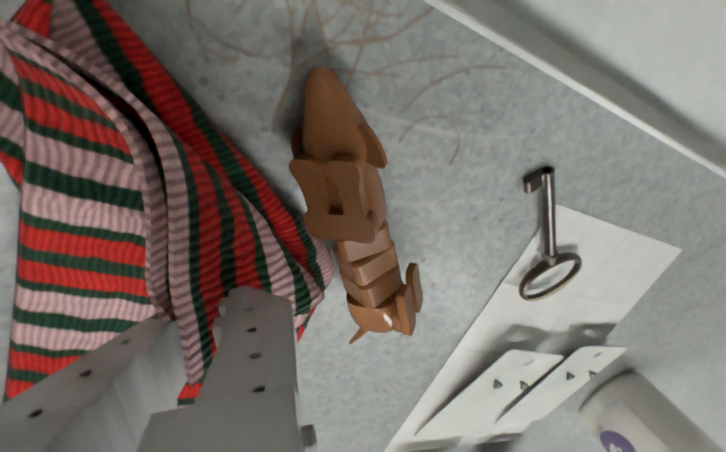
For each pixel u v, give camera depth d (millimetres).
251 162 125
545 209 177
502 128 152
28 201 100
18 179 101
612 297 252
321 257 141
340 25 113
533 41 131
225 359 76
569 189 184
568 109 159
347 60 119
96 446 69
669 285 273
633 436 295
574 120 163
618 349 265
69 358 130
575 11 134
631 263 238
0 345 127
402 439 252
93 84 81
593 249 216
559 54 138
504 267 198
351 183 111
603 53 147
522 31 129
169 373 91
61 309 120
